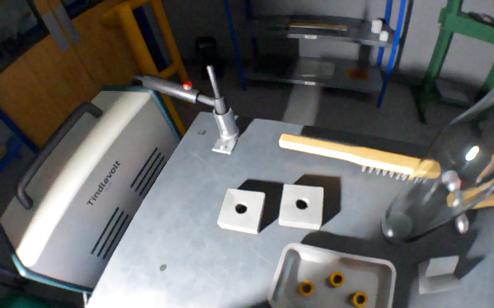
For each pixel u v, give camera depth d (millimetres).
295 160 382
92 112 398
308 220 290
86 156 341
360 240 272
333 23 1422
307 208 301
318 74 1694
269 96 1870
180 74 1845
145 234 335
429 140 1279
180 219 345
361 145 376
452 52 1263
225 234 318
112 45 1755
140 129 427
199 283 273
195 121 498
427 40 1316
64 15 1232
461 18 847
